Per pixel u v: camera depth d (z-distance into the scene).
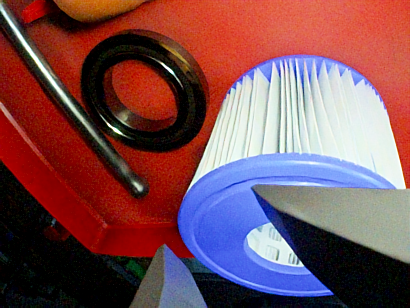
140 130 0.198
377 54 0.135
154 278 0.050
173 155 0.226
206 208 0.124
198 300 0.057
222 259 0.149
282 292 0.162
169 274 0.052
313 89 0.136
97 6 0.106
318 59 0.144
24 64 0.199
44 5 0.138
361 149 0.105
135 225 0.310
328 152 0.104
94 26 0.166
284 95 0.132
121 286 3.690
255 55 0.157
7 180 2.590
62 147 0.257
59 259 3.759
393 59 0.134
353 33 0.132
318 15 0.132
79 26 0.168
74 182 0.291
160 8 0.150
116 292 3.987
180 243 0.266
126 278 2.616
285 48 0.150
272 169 0.099
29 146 0.262
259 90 0.142
